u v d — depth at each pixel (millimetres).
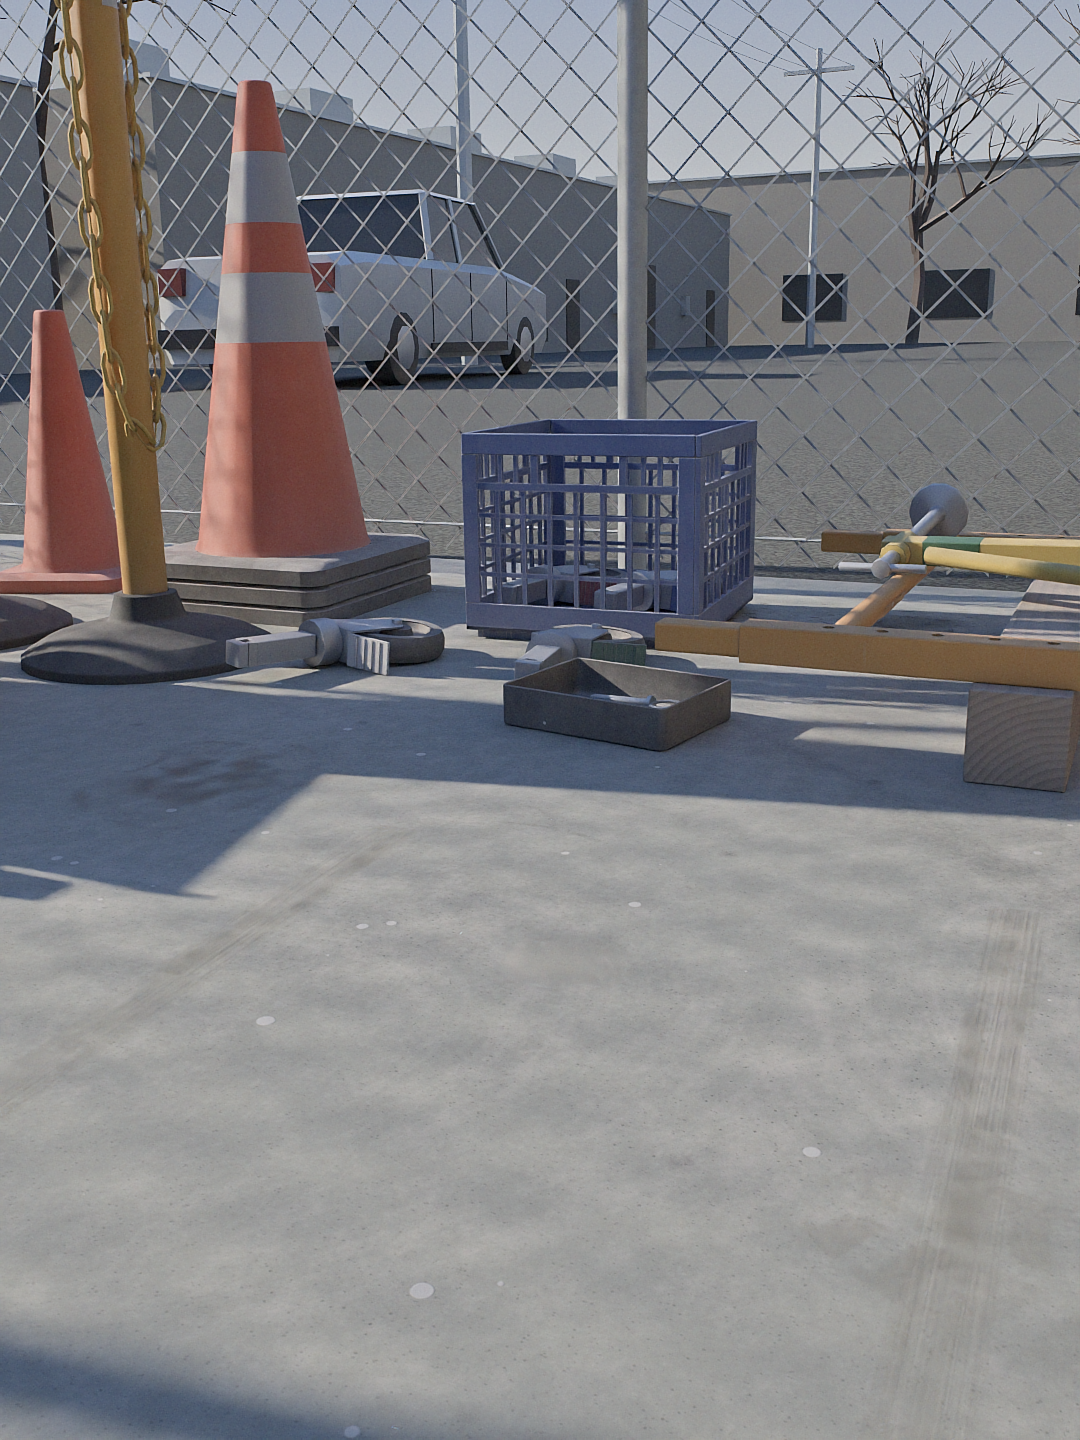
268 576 1990
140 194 1705
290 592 1980
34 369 2288
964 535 1897
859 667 1290
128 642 1721
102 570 2337
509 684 1466
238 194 2004
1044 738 1214
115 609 1782
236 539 2058
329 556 2048
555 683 1539
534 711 1438
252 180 1995
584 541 2146
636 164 2078
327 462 2076
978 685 1240
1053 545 1598
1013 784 1235
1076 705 1259
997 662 1236
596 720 1395
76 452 2308
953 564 1633
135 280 1694
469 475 1838
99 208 1657
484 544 1858
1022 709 1216
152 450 1745
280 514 2046
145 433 1729
